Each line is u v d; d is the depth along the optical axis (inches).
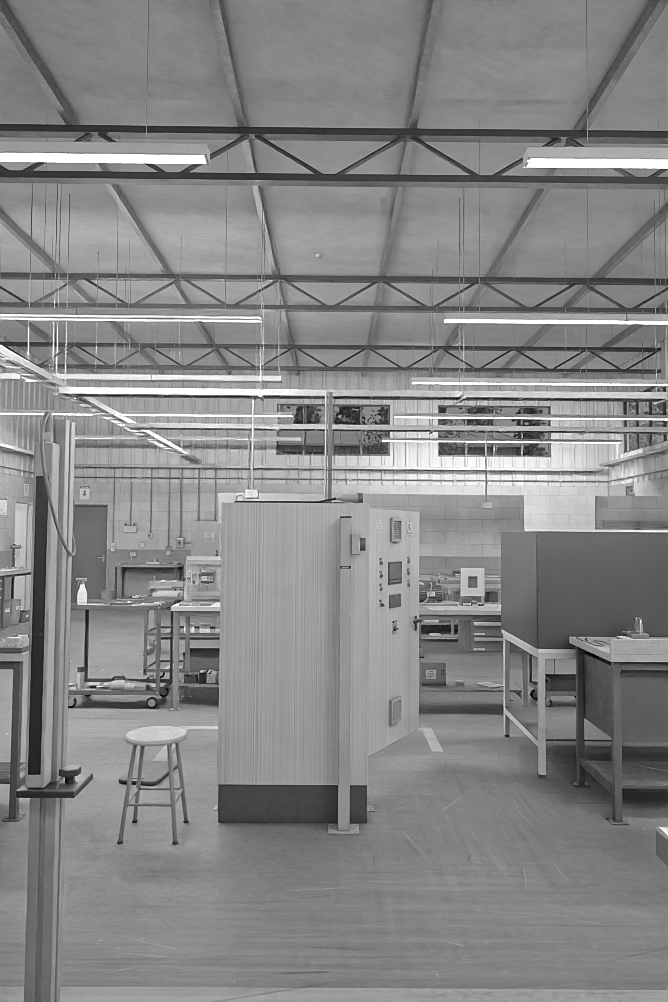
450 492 613.51
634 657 157.00
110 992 97.52
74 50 210.81
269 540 157.82
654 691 160.58
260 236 340.62
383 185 244.21
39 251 355.53
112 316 238.93
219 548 453.22
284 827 152.75
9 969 102.54
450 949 108.24
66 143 137.05
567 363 584.81
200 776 184.47
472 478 614.15
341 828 150.58
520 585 203.04
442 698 275.21
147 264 377.19
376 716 179.19
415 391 287.78
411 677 197.42
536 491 613.88
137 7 193.41
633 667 158.39
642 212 312.61
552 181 241.64
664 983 100.52
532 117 242.48
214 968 103.06
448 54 211.16
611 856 140.23
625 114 240.45
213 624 495.77
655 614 186.72
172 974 101.60
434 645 408.41
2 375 336.16
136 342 530.96
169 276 379.37
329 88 227.59
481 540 472.04
